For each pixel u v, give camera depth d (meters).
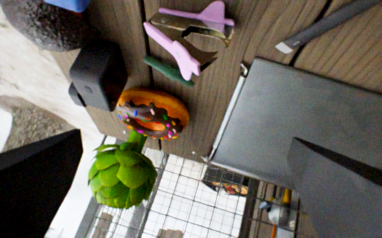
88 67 0.285
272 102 0.289
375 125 0.280
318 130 0.302
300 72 0.258
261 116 0.307
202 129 0.439
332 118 0.286
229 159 0.375
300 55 0.245
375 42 0.210
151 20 0.236
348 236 0.076
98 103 0.325
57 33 0.236
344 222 0.077
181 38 0.226
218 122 0.402
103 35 0.298
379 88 0.251
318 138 0.310
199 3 0.225
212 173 1.980
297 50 0.241
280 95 0.281
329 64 0.243
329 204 0.083
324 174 0.085
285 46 0.234
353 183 0.073
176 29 0.230
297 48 0.238
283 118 0.301
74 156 0.097
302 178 0.097
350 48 0.222
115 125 0.536
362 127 0.285
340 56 0.232
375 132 0.286
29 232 0.076
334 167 0.080
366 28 0.202
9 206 0.067
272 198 1.134
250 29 0.234
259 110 0.301
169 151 0.583
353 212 0.074
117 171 0.433
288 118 0.300
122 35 0.289
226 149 0.361
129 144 0.460
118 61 0.312
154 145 0.576
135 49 0.304
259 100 0.292
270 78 0.270
